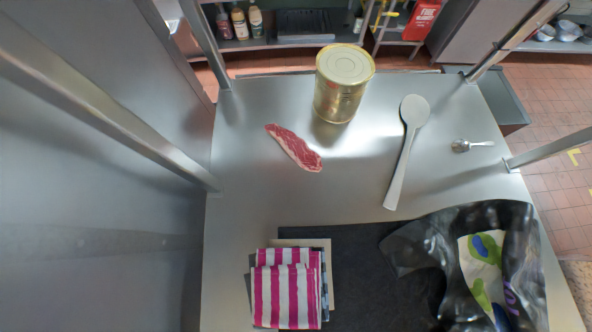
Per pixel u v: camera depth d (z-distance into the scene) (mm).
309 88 451
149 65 269
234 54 1859
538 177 1439
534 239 316
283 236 331
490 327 252
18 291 117
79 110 119
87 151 176
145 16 258
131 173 230
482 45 1527
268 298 282
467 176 378
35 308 124
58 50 151
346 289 301
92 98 122
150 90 271
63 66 104
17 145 124
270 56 1850
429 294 283
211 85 1712
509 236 287
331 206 354
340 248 325
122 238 207
